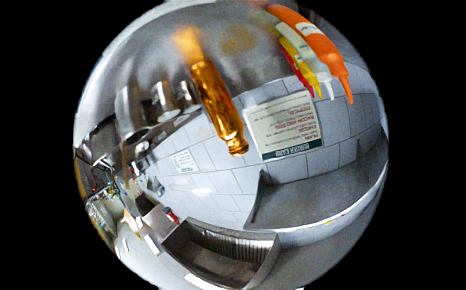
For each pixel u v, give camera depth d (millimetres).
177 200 1361
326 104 293
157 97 211
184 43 114
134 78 113
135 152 805
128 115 125
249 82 398
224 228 1074
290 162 472
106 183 1345
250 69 370
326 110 304
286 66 301
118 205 3242
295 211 325
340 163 330
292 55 171
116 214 2468
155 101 214
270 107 416
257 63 345
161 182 1375
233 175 654
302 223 251
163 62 138
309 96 319
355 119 203
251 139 516
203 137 636
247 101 452
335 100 256
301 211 306
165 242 907
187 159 782
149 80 165
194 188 929
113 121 151
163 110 220
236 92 439
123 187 3882
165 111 222
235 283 278
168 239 990
